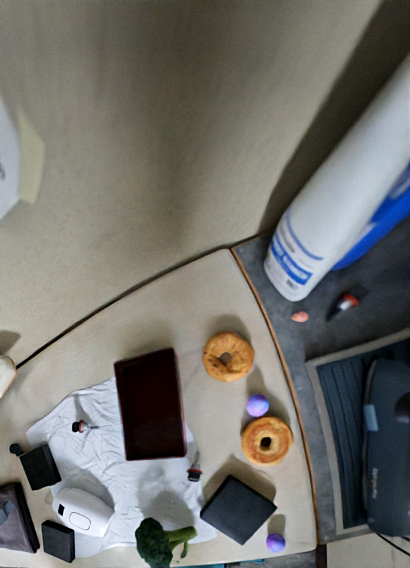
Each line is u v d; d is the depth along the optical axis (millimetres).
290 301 277
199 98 141
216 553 420
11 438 594
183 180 177
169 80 131
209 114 147
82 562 587
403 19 167
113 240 254
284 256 209
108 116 132
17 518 619
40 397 518
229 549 407
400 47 176
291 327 289
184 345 360
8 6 107
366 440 257
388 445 218
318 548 982
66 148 137
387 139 129
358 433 269
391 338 214
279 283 260
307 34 147
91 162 147
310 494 326
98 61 119
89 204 185
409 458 202
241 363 306
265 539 373
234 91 146
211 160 168
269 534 368
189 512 426
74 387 472
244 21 132
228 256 288
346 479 291
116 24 116
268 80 150
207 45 130
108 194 178
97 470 495
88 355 440
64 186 159
